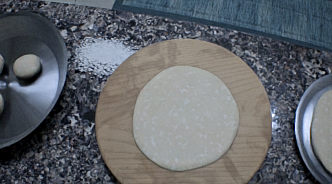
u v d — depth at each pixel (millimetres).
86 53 511
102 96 439
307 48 500
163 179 391
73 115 468
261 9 1605
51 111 472
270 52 499
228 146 401
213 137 406
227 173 390
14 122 464
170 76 443
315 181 412
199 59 457
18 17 506
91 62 503
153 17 534
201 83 437
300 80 477
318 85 460
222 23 1573
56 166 437
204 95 430
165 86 437
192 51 463
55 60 505
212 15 1597
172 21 529
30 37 527
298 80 477
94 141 451
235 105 422
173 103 427
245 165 393
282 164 426
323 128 431
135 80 447
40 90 484
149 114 422
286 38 1526
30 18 503
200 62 455
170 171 394
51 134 457
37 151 447
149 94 434
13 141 412
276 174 421
